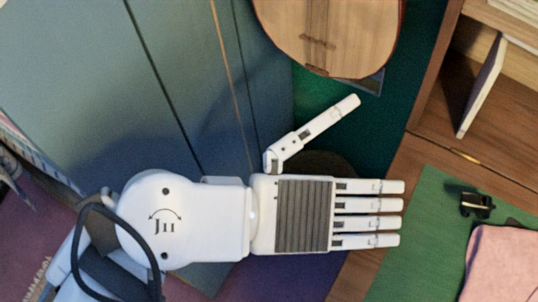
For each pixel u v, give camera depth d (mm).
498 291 548
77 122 463
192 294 1322
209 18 628
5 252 1401
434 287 576
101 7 419
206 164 848
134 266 391
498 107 693
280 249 444
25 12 328
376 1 522
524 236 575
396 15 524
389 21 538
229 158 946
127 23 470
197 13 593
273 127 1136
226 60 739
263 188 440
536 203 615
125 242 359
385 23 544
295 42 666
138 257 363
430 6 706
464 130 649
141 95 559
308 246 454
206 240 381
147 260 365
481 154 659
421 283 580
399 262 596
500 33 550
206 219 380
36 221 1449
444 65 734
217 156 881
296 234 451
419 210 626
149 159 646
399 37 812
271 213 444
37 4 337
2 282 1351
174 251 372
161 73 580
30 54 357
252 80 879
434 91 712
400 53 848
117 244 376
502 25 455
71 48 406
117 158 567
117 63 486
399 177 651
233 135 912
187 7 564
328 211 459
